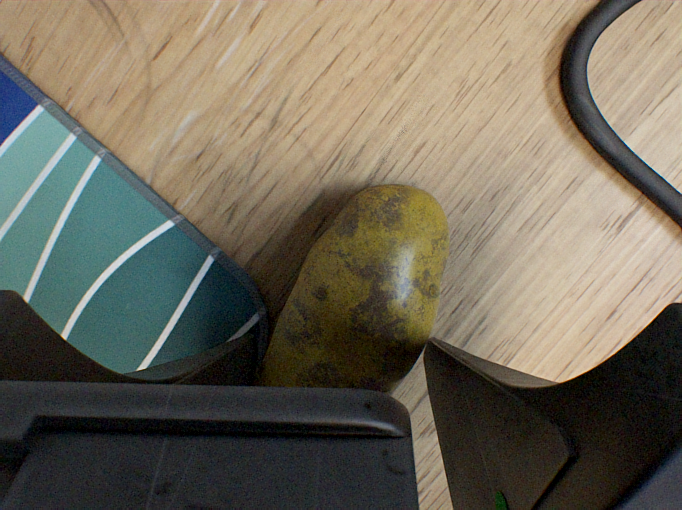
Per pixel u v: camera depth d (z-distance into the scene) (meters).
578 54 0.142
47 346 0.052
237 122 0.157
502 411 0.089
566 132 0.153
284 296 0.166
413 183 0.158
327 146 0.157
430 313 0.136
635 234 0.158
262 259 0.164
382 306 0.130
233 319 0.163
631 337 0.163
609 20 0.141
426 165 0.157
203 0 0.151
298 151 0.158
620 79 0.150
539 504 0.076
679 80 0.149
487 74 0.151
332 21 0.151
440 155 0.156
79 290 0.164
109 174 0.157
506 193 0.157
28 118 0.155
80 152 0.156
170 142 0.159
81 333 0.166
